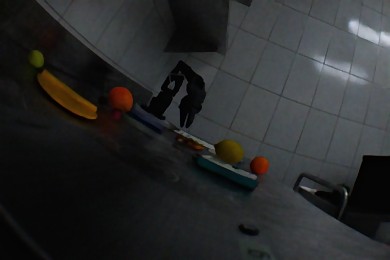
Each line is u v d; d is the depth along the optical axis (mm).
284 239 148
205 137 1121
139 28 859
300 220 226
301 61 1446
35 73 244
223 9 857
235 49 1425
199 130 1137
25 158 55
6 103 100
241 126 1186
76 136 138
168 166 279
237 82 1319
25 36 302
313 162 1114
